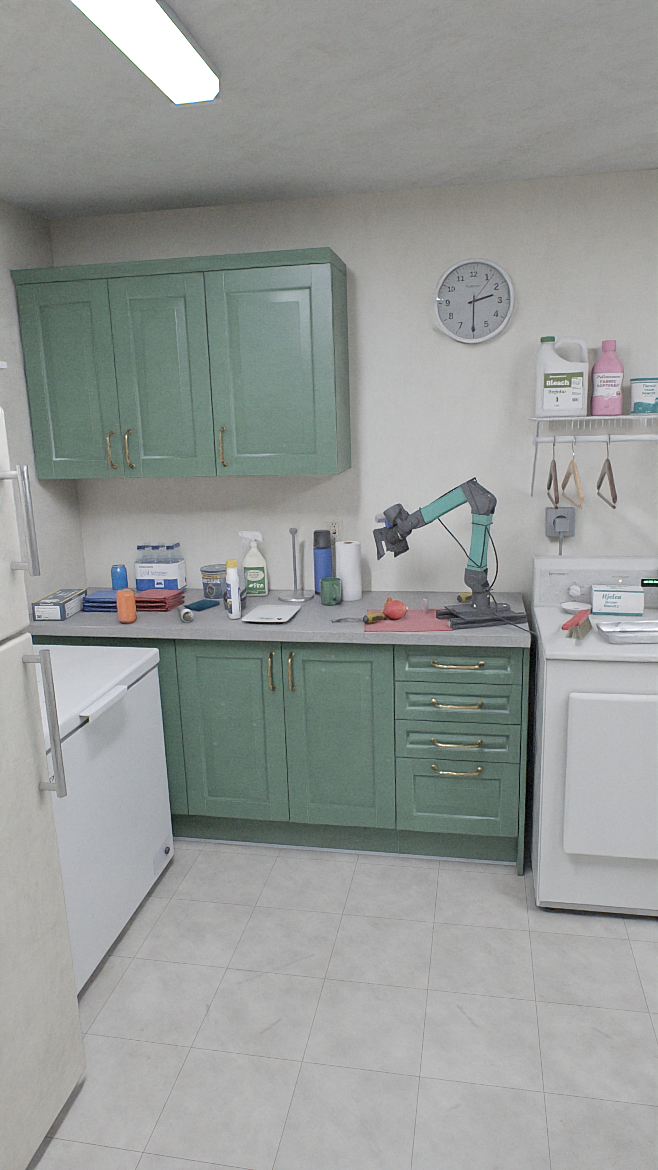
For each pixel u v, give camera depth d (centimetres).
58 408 293.7
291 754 281.2
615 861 245.1
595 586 275.5
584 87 197.0
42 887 173.2
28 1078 168.4
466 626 261.4
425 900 263.4
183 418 285.7
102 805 232.5
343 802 282.5
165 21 150.4
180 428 286.7
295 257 264.1
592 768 235.1
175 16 154.3
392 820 279.8
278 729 279.8
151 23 146.8
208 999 221.6
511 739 264.5
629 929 245.4
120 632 278.1
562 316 284.4
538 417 280.9
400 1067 196.5
